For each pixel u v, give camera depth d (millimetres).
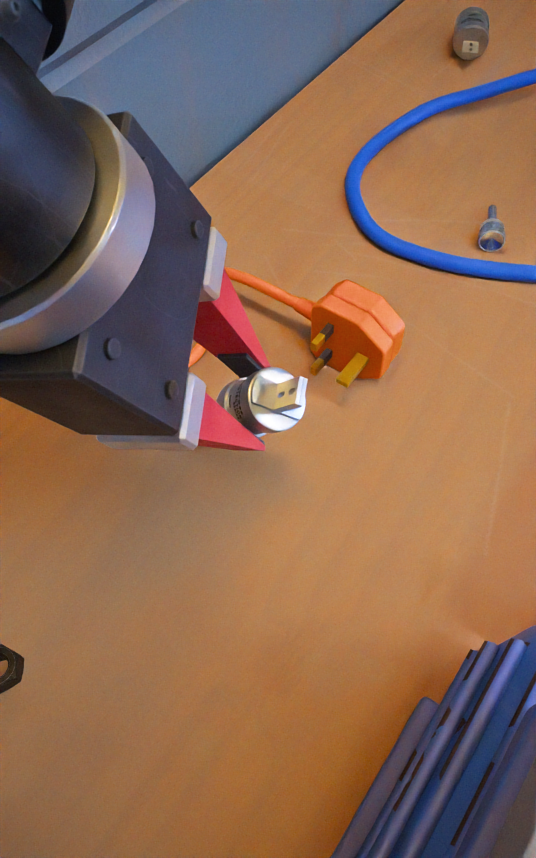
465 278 467
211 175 529
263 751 315
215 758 314
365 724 320
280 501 381
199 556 365
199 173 546
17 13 152
